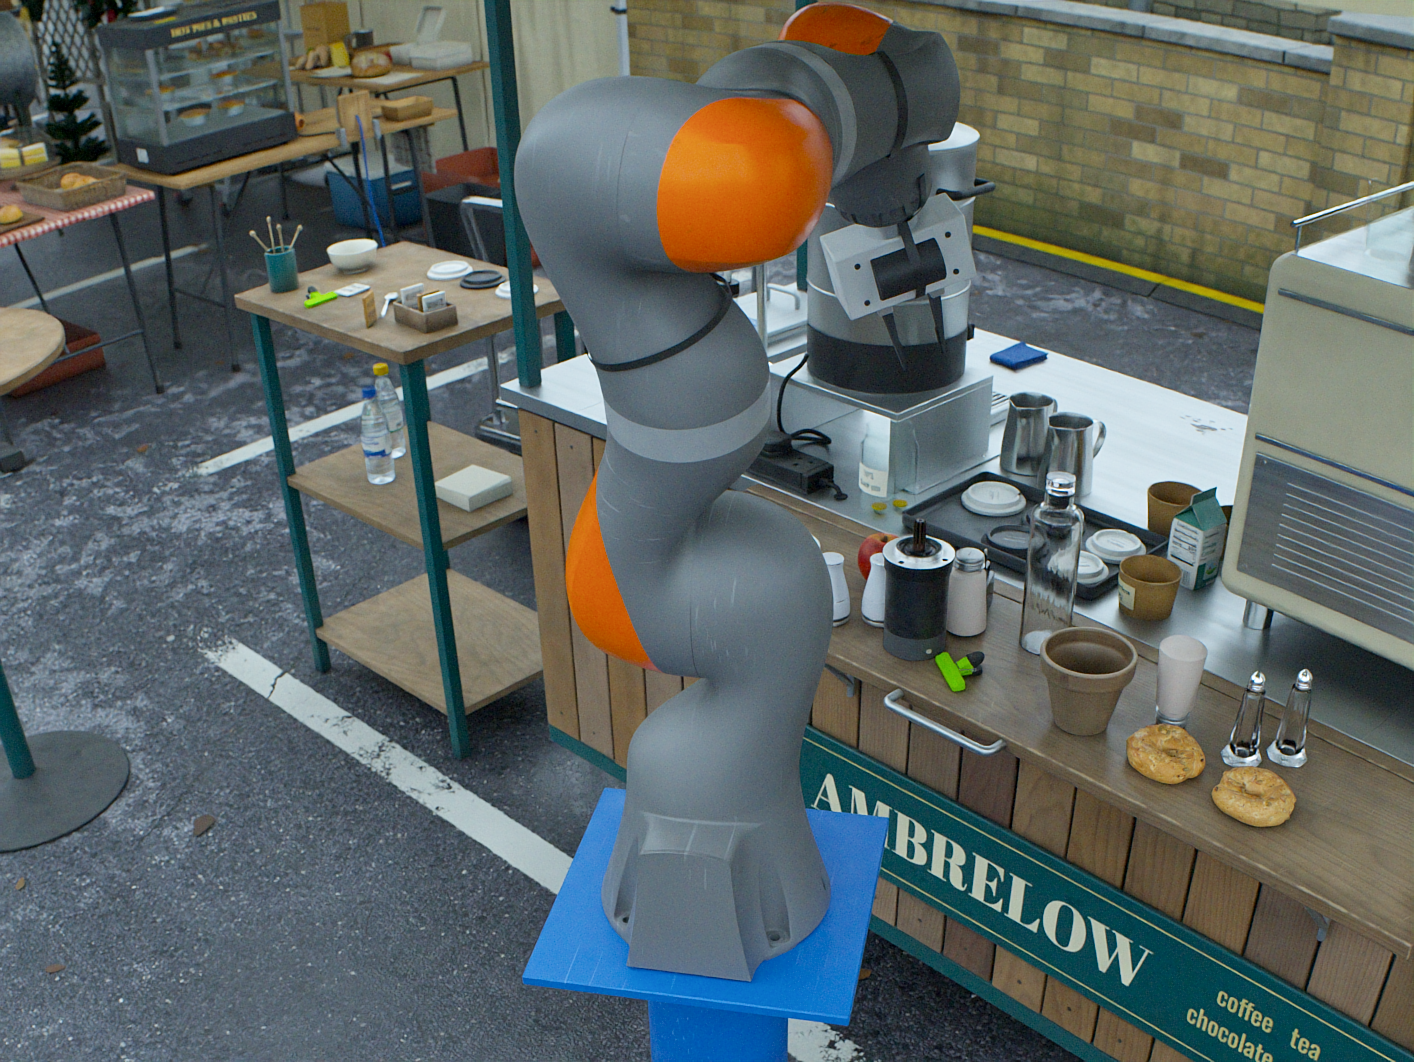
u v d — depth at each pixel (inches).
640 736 59.76
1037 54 225.53
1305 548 71.87
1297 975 80.76
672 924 59.65
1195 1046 88.47
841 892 64.69
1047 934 93.47
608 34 228.84
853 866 65.93
